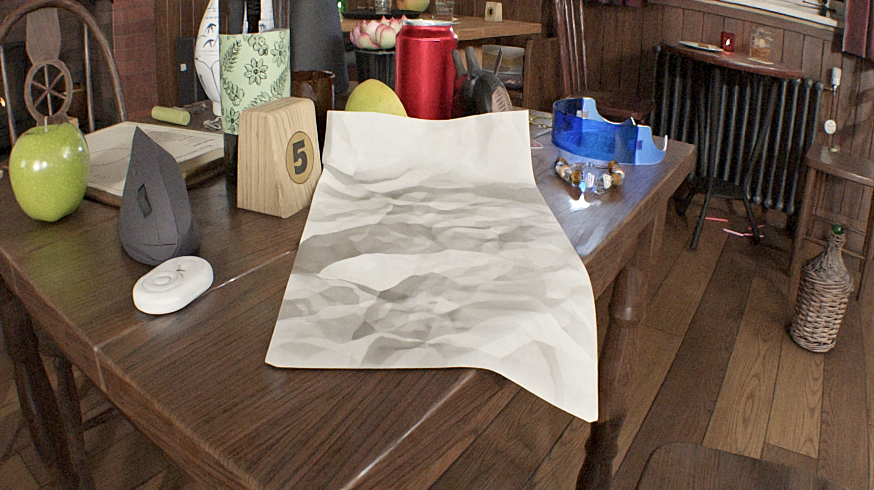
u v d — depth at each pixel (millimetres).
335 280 383
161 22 3507
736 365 1664
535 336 342
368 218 474
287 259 410
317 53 876
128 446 1286
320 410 271
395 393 286
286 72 524
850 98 2317
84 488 909
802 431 1371
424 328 336
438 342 323
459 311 353
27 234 434
